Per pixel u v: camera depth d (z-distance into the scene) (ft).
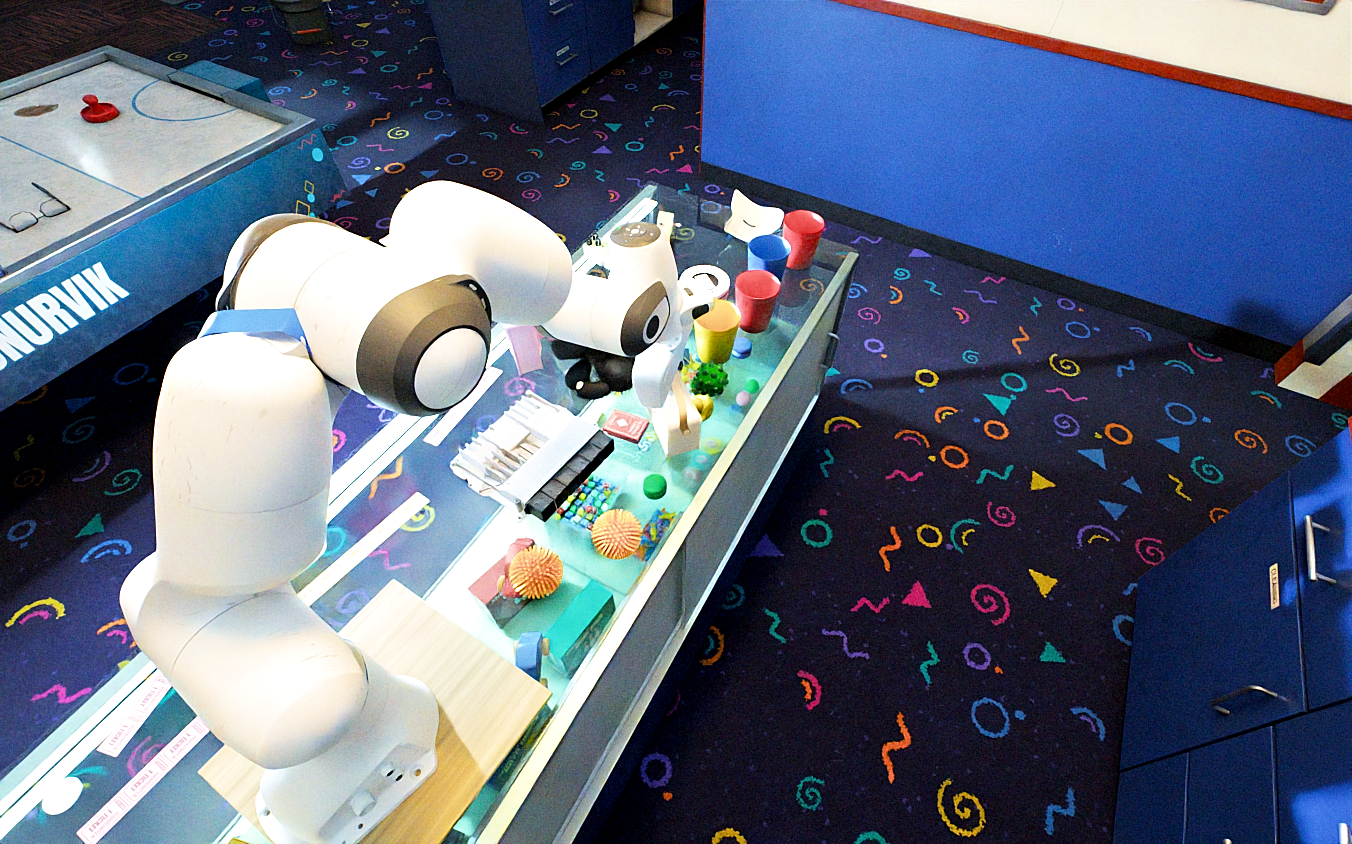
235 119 6.707
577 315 2.702
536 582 2.979
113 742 2.685
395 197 10.352
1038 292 9.565
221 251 6.286
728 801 5.294
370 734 2.329
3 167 5.995
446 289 1.526
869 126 9.109
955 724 5.743
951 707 5.832
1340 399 8.301
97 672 5.701
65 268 5.241
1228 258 8.183
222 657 1.663
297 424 1.453
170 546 1.491
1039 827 5.275
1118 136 7.799
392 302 1.437
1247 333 8.703
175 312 8.524
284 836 2.460
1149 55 7.137
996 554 6.819
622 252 2.672
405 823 2.529
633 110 12.480
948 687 5.941
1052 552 6.863
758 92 9.512
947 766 5.528
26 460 7.018
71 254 5.240
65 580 6.206
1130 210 8.316
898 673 6.000
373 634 2.980
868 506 7.120
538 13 10.637
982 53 7.844
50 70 6.998
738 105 9.805
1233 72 6.912
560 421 3.693
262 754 1.617
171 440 1.370
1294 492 4.612
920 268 9.799
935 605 6.434
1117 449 7.775
